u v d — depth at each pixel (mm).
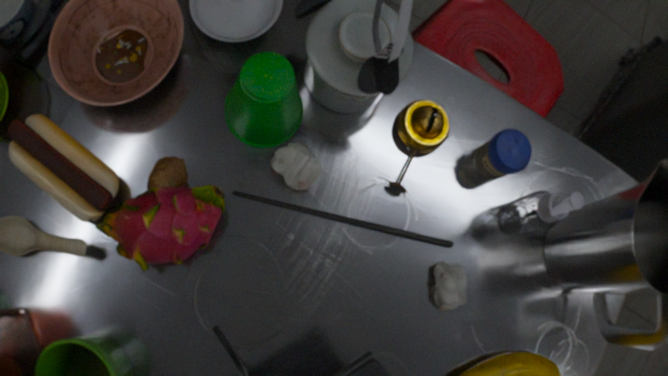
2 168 574
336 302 607
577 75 1547
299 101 601
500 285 634
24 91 590
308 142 629
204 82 623
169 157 599
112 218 549
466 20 1017
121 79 602
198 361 576
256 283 598
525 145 589
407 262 624
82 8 572
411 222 631
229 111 601
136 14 605
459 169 648
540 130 672
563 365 631
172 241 524
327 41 553
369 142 638
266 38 640
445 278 598
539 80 1020
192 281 589
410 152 643
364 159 634
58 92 597
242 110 558
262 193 613
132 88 594
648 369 1444
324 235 616
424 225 633
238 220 605
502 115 667
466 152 653
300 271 606
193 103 617
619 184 679
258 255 603
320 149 629
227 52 632
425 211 635
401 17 449
